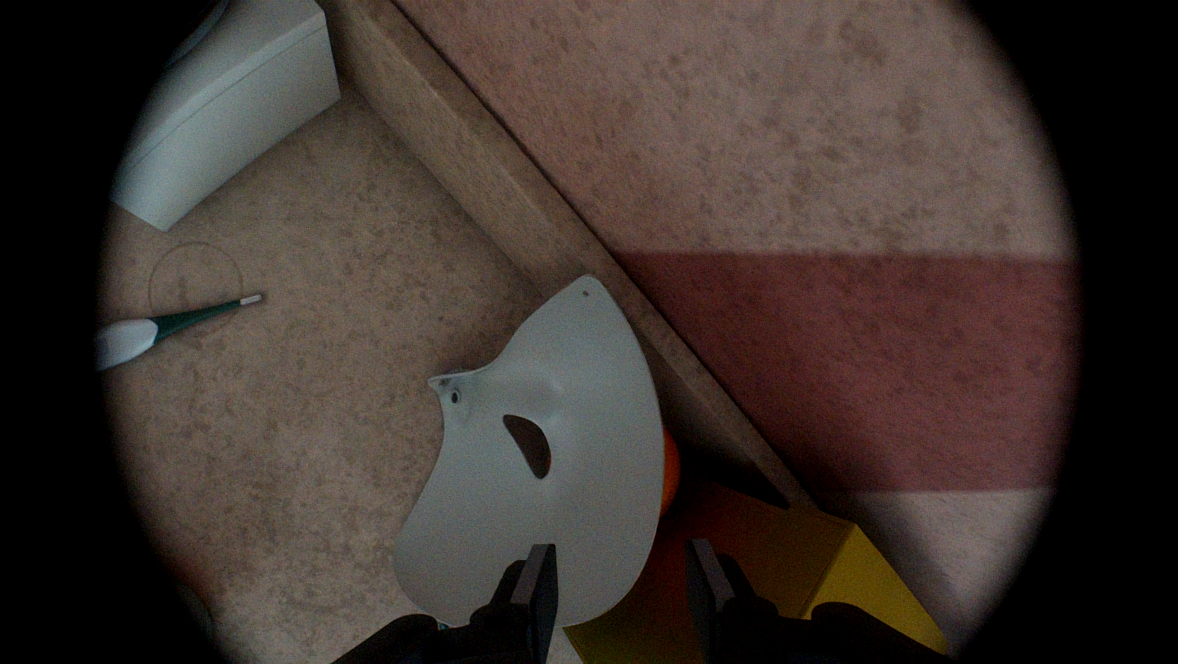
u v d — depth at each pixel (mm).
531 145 195
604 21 119
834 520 172
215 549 202
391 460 243
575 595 184
